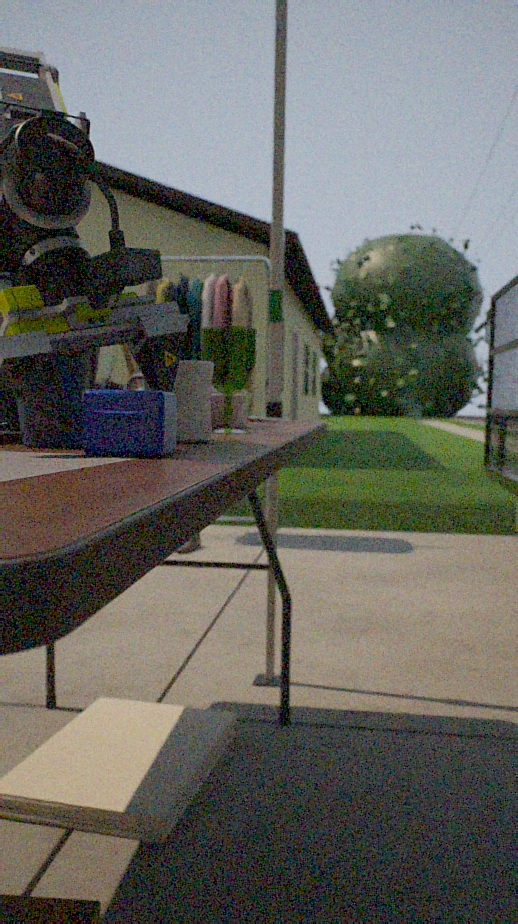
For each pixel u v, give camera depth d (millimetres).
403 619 2873
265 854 1366
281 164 2065
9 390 864
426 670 2325
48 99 798
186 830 1439
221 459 639
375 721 1946
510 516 5392
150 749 1659
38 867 1318
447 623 2829
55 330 663
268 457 771
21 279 681
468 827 1463
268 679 2202
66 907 984
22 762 1590
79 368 742
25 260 686
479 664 2386
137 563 326
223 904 1228
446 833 1442
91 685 2162
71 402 744
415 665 2368
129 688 2143
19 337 635
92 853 1361
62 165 617
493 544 4456
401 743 1822
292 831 1441
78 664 2331
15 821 1460
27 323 653
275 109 2054
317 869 1324
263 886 1276
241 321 4249
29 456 635
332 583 3431
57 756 1620
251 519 4587
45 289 674
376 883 1288
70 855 1354
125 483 443
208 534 4646
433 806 1538
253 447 815
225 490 533
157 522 357
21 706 2006
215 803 1537
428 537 4658
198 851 1372
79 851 1366
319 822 1473
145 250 631
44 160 612
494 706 2055
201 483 463
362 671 2308
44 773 1545
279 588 1886
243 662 2372
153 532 350
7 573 230
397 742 1827
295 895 1253
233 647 2515
